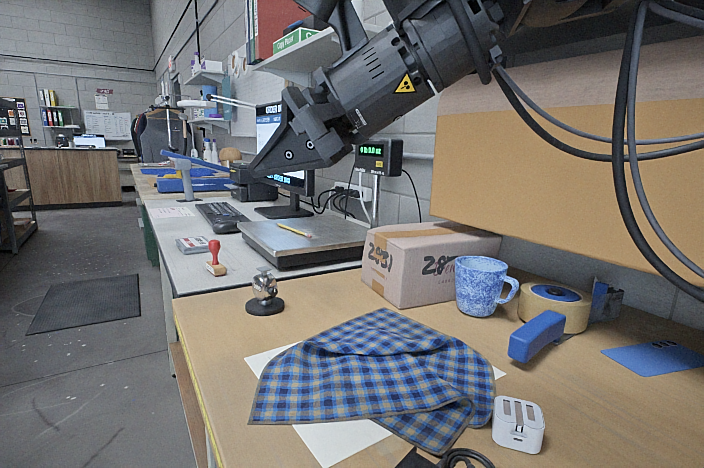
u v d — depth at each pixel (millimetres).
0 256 3709
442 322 641
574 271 833
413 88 255
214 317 634
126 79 8174
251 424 400
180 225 1277
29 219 4627
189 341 558
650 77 465
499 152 657
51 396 1770
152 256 3528
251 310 645
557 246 584
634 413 434
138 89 8323
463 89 724
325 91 286
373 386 462
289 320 632
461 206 744
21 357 2067
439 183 790
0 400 1733
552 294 640
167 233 1168
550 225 590
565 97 552
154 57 8299
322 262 936
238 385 462
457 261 683
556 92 564
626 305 734
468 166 719
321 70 258
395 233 744
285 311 664
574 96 541
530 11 247
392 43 250
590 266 803
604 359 544
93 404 1726
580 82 536
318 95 263
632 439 395
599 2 251
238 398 439
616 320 668
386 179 1395
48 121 7588
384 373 489
